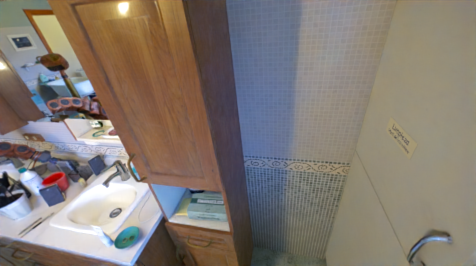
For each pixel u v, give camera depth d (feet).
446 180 1.282
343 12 2.112
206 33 1.768
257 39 2.433
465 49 1.178
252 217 4.518
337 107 2.696
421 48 1.567
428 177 1.442
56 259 3.495
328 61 2.404
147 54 1.635
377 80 2.310
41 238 3.009
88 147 4.341
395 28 1.959
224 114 2.369
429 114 1.454
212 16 1.893
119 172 3.753
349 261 3.037
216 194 3.371
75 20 1.598
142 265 2.874
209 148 2.070
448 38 1.306
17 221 3.314
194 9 1.530
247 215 4.173
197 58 1.618
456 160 1.213
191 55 1.559
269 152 3.371
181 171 2.393
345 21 2.151
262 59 2.551
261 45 2.461
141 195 3.542
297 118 2.911
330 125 2.864
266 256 5.004
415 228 1.563
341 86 2.534
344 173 3.288
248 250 4.458
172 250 3.645
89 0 1.492
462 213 1.160
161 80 1.744
